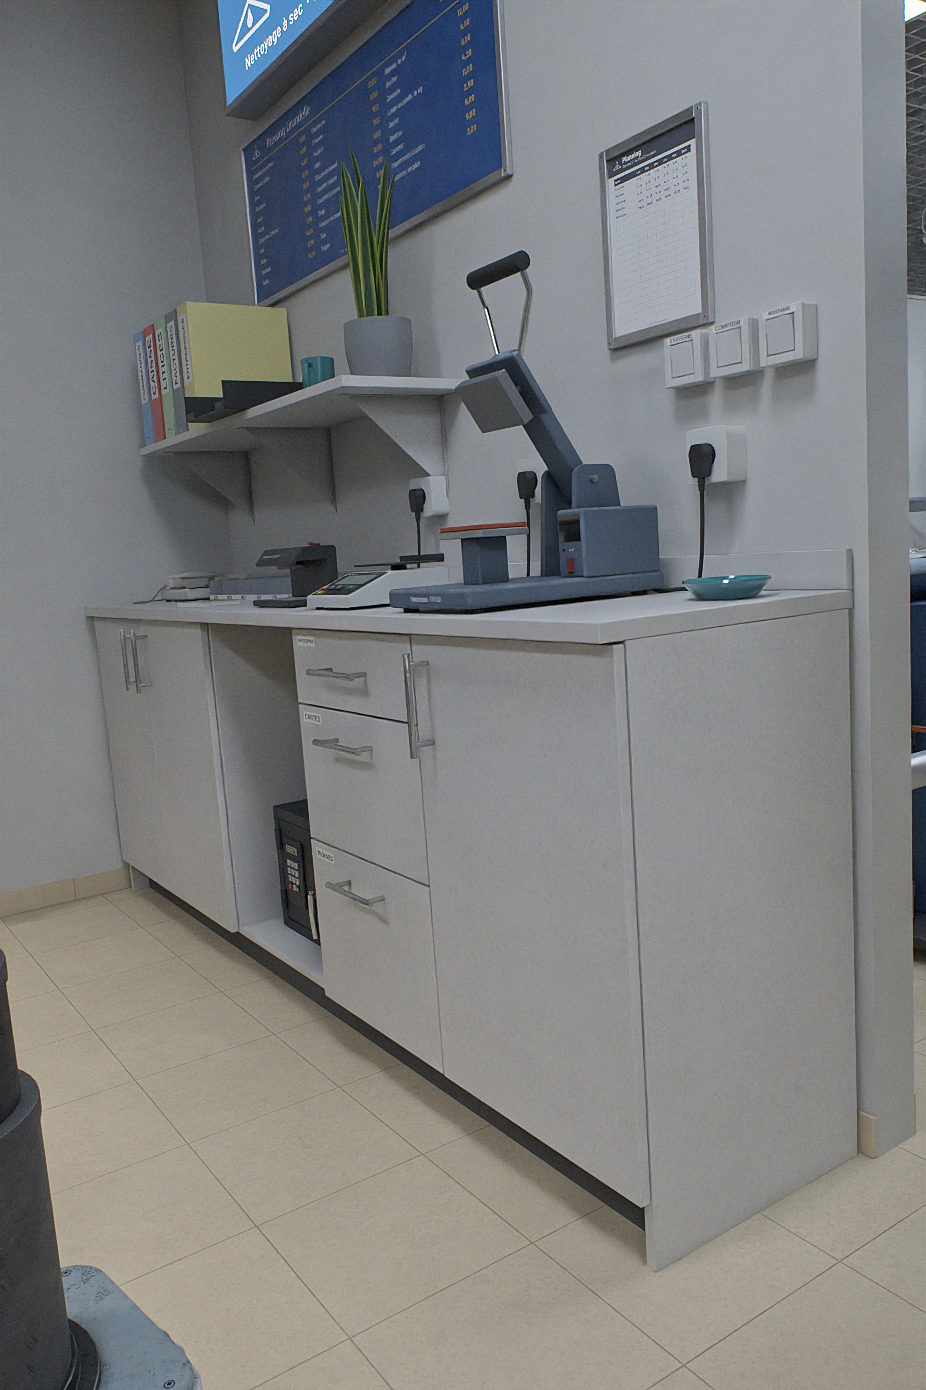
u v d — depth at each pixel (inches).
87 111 125.01
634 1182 57.29
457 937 68.95
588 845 56.55
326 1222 64.52
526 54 79.64
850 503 62.16
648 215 71.48
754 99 63.76
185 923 120.13
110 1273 61.23
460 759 65.72
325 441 112.79
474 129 85.39
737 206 65.84
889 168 59.87
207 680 100.48
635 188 72.10
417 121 91.60
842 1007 65.45
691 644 55.66
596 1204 64.42
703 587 60.81
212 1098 80.43
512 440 87.41
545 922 60.72
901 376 62.00
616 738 53.54
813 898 63.01
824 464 63.25
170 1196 68.30
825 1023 64.64
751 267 65.60
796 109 61.51
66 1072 86.28
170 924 120.15
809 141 61.11
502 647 60.48
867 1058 66.62
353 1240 62.65
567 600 71.57
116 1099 81.30
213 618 93.79
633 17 70.61
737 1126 60.87
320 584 91.15
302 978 98.08
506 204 83.92
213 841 104.66
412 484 97.47
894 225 60.52
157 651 110.75
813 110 60.62
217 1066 85.48
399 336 90.29
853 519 62.15
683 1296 56.17
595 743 54.93
